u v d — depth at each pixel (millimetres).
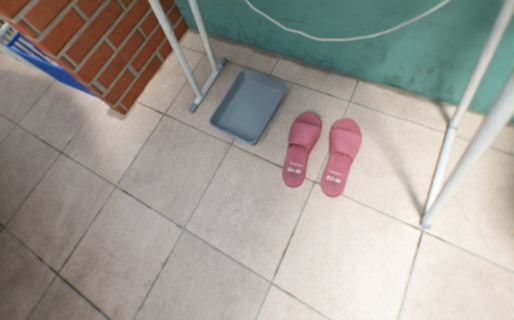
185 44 1342
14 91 1425
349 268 821
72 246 1010
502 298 729
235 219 944
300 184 939
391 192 889
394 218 856
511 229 789
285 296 821
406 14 777
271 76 1168
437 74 895
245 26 1163
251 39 1218
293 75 1150
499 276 750
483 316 721
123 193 1063
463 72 843
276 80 1095
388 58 938
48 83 1403
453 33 757
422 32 799
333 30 952
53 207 1094
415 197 870
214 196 992
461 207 835
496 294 735
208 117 1139
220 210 966
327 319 779
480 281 752
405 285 779
